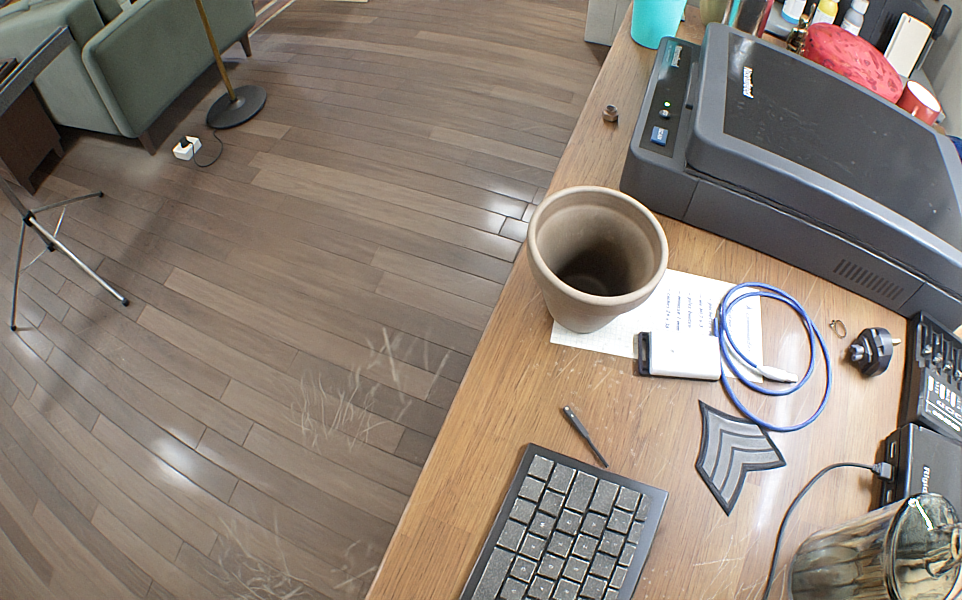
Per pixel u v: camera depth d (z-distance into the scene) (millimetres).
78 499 1055
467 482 413
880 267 450
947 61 708
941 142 487
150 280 1401
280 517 1083
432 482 413
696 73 542
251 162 1630
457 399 448
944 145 484
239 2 1701
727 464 414
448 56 1902
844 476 402
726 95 479
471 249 1436
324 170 1595
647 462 419
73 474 1088
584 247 477
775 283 506
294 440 1175
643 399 447
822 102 491
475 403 446
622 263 463
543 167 1590
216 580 997
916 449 361
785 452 418
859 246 447
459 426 436
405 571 377
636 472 415
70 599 908
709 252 524
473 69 1854
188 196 1567
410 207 1511
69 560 964
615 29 1869
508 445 428
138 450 1141
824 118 475
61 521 1016
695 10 801
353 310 1345
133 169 1661
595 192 432
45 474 1077
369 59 1909
